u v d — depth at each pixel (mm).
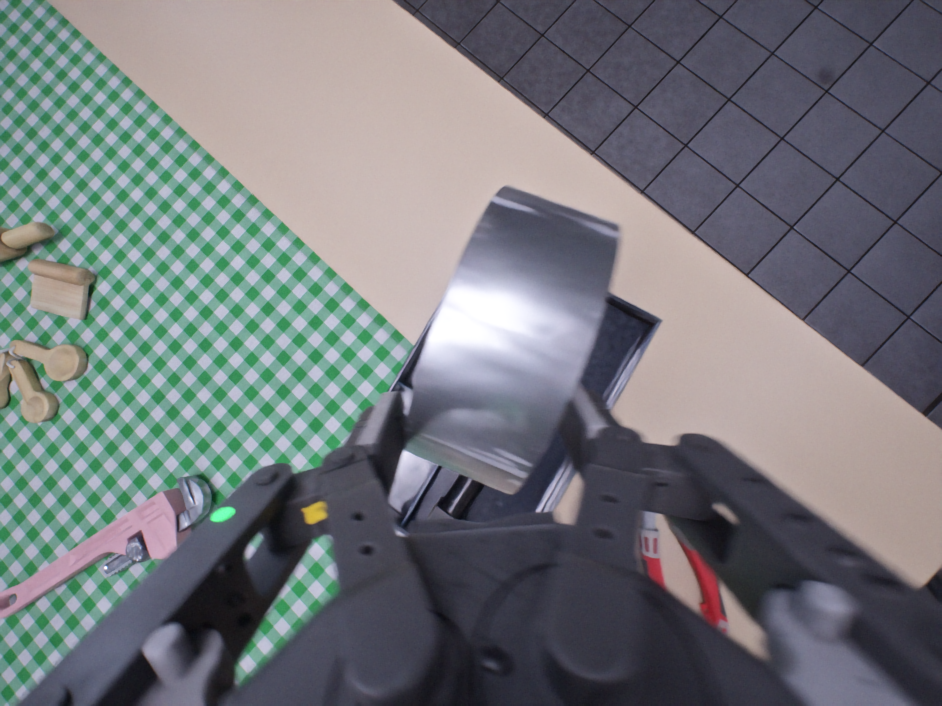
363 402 382
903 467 332
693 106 1105
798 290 1034
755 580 72
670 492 92
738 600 77
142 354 410
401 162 402
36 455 412
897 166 1037
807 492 337
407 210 396
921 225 1018
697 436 93
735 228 1064
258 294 403
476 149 395
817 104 1072
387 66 413
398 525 341
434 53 409
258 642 371
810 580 60
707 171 1085
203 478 391
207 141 426
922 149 1035
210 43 437
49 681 53
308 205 408
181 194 422
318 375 389
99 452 405
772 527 67
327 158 410
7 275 435
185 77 436
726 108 1096
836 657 54
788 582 64
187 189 422
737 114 1091
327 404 385
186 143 427
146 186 428
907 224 1022
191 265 414
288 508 92
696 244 365
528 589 61
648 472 92
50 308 418
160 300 414
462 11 1202
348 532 68
